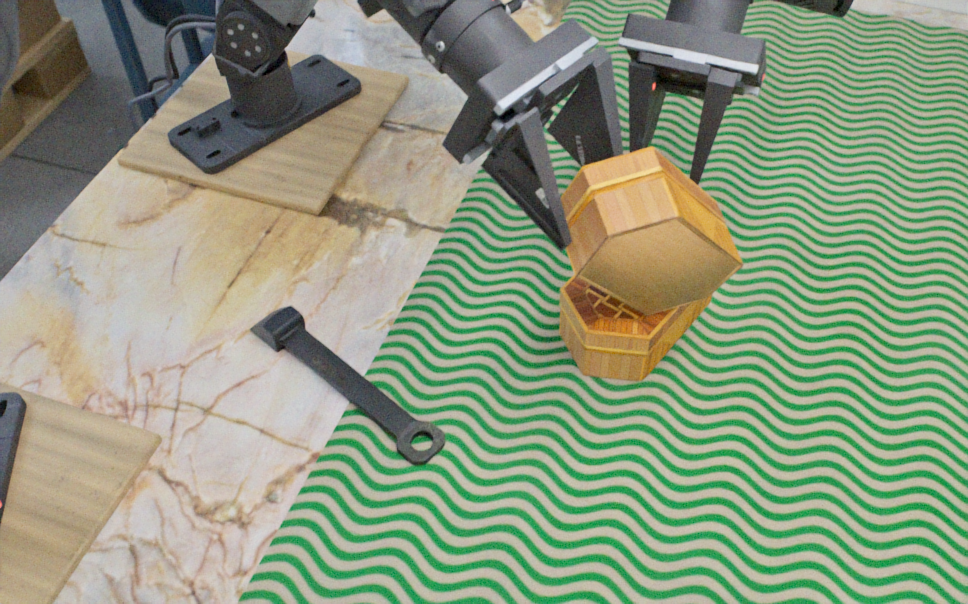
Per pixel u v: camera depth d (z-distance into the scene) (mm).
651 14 1085
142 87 1830
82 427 720
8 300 817
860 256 837
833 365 760
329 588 644
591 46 627
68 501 679
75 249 856
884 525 669
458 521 675
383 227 870
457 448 714
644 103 704
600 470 700
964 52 1033
